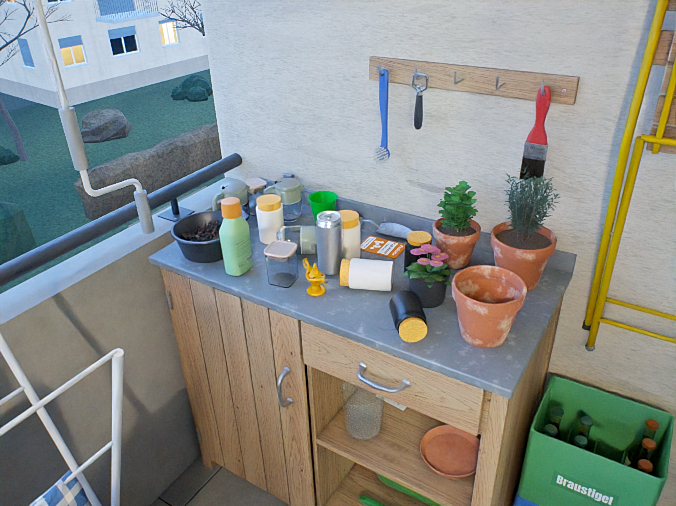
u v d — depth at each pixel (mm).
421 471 1479
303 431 1553
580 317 1502
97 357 1555
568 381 1522
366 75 1524
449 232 1454
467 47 1347
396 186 1631
